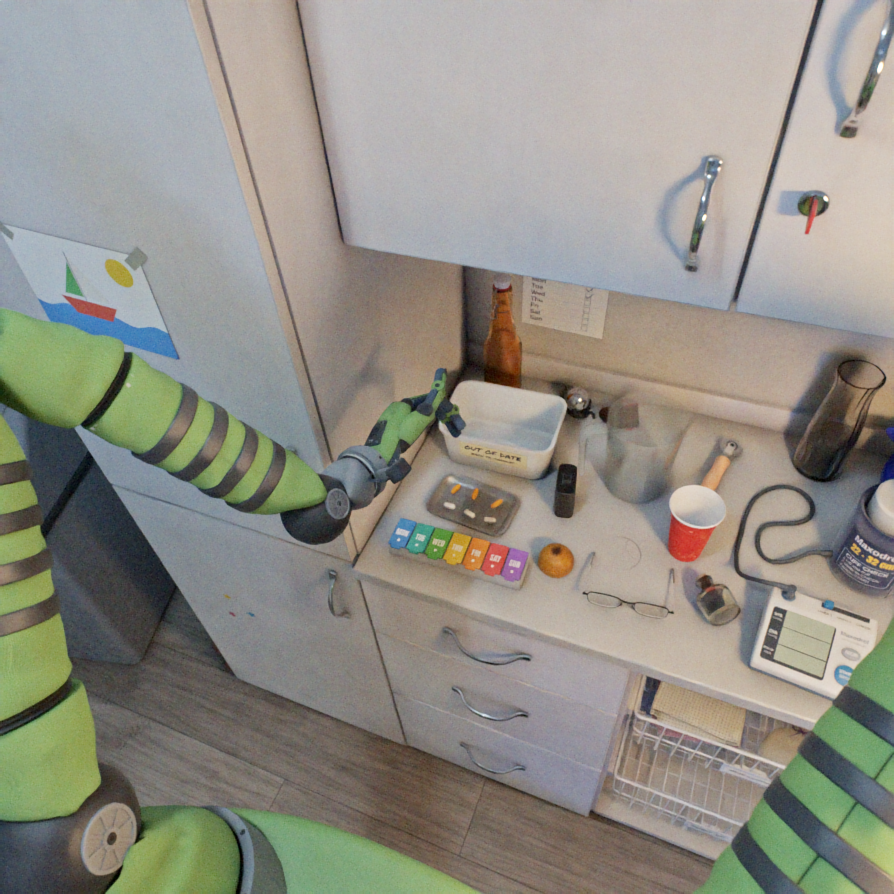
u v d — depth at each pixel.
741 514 1.162
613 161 0.666
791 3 0.530
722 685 0.979
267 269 0.746
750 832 0.434
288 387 0.877
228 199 0.694
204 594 1.536
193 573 1.470
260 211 0.711
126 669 2.045
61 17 0.617
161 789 1.819
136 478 1.242
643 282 0.745
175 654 2.066
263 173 0.697
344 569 1.182
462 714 1.454
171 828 0.624
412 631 1.256
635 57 0.596
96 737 1.920
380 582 1.138
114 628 1.906
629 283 0.752
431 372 1.271
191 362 0.920
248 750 1.869
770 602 0.994
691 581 1.088
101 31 0.612
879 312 0.672
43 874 0.531
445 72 0.667
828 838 0.390
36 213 0.823
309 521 0.742
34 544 0.546
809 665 0.949
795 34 0.543
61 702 0.556
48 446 1.605
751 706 0.972
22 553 0.534
